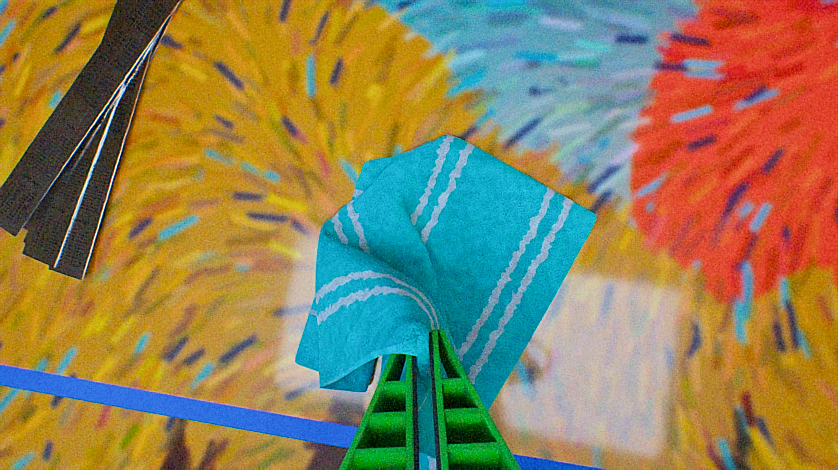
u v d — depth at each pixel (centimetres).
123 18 33.3
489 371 31.0
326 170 32.6
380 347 17.8
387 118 32.4
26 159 33.1
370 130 32.4
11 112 34.6
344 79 32.7
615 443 30.4
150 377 33.0
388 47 32.6
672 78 31.0
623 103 31.2
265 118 33.0
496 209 30.7
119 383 33.2
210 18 33.6
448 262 31.4
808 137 30.2
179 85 33.6
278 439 32.1
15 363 33.8
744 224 30.3
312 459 31.9
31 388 33.6
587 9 31.6
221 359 32.6
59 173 33.1
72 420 33.3
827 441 29.4
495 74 31.9
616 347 30.6
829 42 30.3
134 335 33.2
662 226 30.7
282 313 32.4
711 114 30.7
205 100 33.4
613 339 30.7
